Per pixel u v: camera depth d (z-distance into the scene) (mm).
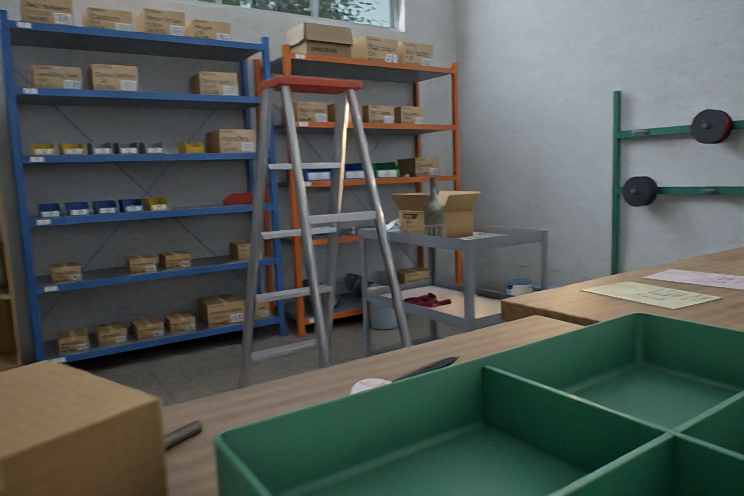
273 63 3849
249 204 3763
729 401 274
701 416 259
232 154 3565
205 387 2950
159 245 3794
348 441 291
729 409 272
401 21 4794
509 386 324
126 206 3259
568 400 290
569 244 4305
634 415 347
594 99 3998
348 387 421
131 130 3634
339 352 3465
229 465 229
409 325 4027
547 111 4350
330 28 3893
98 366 3352
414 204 2585
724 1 3217
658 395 376
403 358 483
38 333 3040
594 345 404
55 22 2979
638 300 737
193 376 3125
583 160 4126
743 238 3267
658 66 3586
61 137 3413
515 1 4498
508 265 4855
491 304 2587
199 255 3953
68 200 3464
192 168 3875
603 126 3961
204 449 331
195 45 3435
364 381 387
